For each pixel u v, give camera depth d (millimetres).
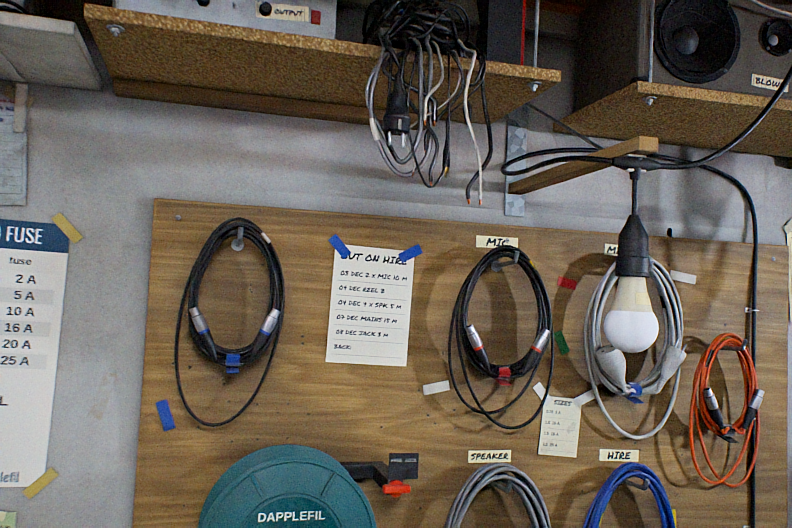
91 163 1187
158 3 967
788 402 1520
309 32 1025
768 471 1479
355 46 1001
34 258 1158
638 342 951
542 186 1275
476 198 1360
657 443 1417
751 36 1216
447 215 1343
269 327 1159
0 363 1140
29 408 1147
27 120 1165
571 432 1368
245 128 1254
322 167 1286
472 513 1313
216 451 1201
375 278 1282
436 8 1057
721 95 1152
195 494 1190
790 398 1522
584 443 1376
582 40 1348
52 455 1155
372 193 1308
